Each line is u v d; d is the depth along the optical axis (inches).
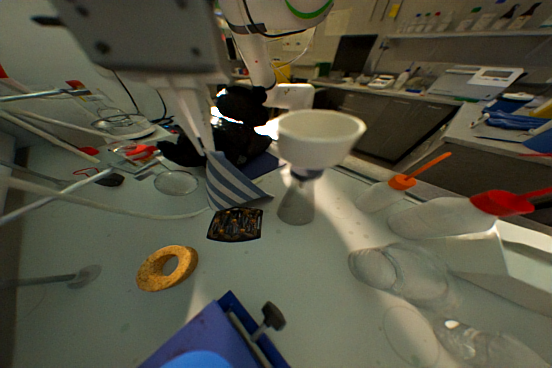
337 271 9.52
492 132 26.45
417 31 48.86
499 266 7.39
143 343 7.21
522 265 7.17
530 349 7.09
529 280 6.71
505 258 7.41
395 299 8.48
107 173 8.42
